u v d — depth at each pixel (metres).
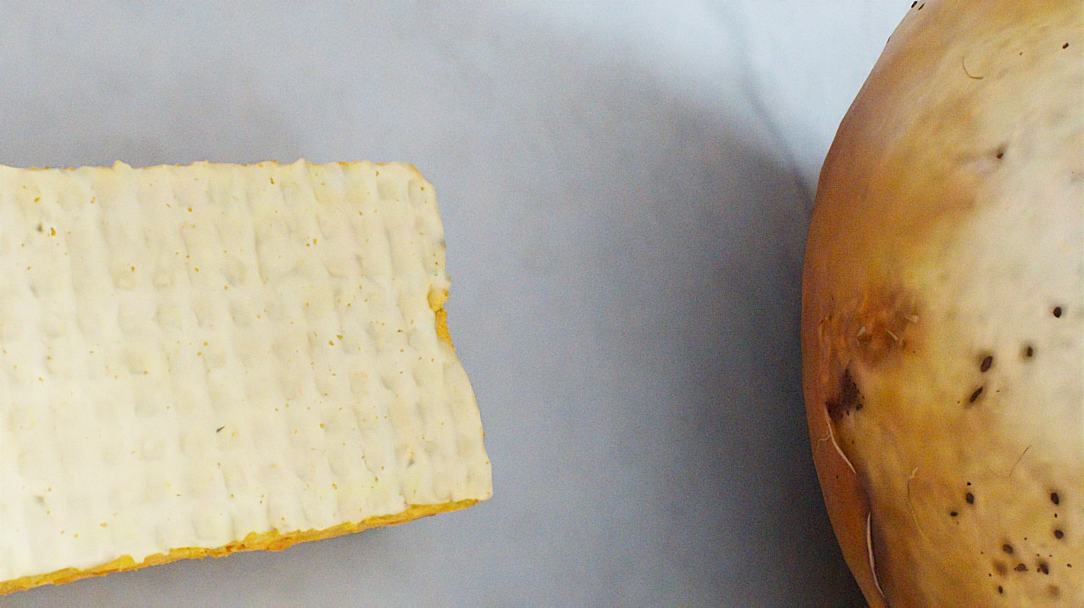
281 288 0.138
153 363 0.129
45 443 0.123
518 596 0.164
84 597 0.138
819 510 0.191
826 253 0.159
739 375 0.188
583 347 0.175
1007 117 0.142
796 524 0.188
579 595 0.168
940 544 0.141
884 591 0.153
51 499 0.122
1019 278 0.134
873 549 0.153
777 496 0.187
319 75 0.163
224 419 0.132
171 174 0.134
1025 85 0.142
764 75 0.202
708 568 0.179
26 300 0.124
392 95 0.168
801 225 0.200
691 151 0.191
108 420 0.126
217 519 0.130
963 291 0.138
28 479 0.122
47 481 0.122
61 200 0.128
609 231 0.181
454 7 0.175
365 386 0.141
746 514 0.184
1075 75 0.139
